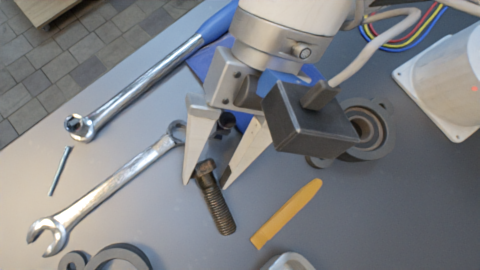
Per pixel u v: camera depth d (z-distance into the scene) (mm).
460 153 342
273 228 310
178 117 352
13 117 1242
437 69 330
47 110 1253
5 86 1283
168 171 333
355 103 328
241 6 185
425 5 403
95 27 1376
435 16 398
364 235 315
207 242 311
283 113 144
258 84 195
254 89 196
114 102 335
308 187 323
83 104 356
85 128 311
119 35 1365
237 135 346
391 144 314
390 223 319
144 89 346
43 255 298
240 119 344
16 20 1383
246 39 181
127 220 317
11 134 1220
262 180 331
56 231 305
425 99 348
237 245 310
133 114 353
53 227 306
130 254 279
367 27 392
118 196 324
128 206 321
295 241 312
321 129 134
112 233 313
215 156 339
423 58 359
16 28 1370
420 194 328
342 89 365
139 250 301
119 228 314
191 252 308
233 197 325
